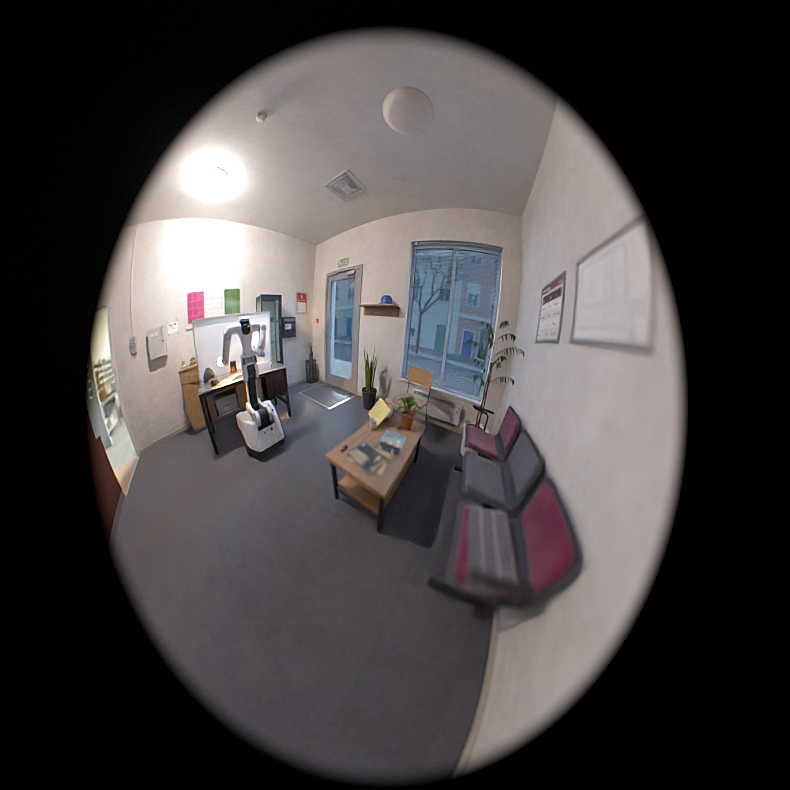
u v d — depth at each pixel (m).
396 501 1.362
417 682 0.305
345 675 0.319
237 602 0.402
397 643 0.488
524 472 0.763
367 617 0.600
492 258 1.576
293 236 2.372
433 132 0.547
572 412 0.483
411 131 0.557
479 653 0.368
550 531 0.371
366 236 2.358
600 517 0.177
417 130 0.539
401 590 0.750
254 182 0.773
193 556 0.406
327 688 0.242
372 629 0.546
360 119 0.466
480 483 0.950
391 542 1.035
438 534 1.097
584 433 0.371
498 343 1.847
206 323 1.200
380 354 2.901
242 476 1.199
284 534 0.912
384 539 1.051
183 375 1.091
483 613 0.375
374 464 1.104
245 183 0.706
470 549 0.574
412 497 1.412
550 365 0.762
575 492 0.352
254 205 1.144
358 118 0.454
